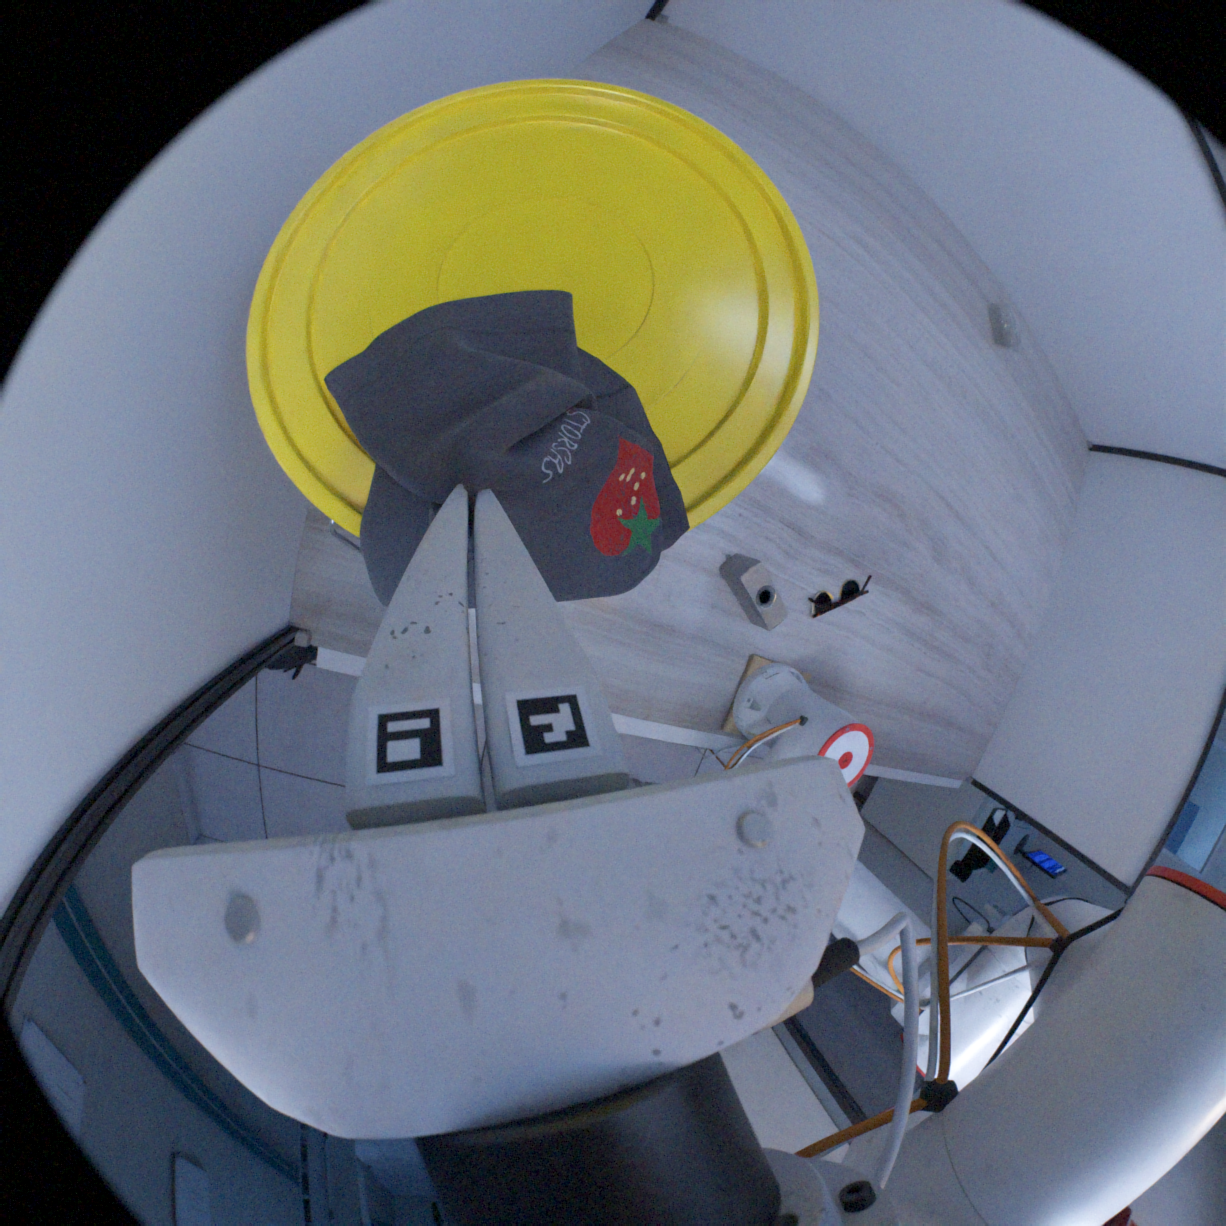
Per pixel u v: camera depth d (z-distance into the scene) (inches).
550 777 2.69
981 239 20.25
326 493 5.69
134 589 4.90
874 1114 33.57
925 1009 13.36
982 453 31.12
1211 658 25.63
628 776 3.02
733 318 7.75
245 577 11.24
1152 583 32.55
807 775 3.05
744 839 2.53
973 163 12.38
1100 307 18.56
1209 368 13.55
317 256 3.52
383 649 2.81
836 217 18.05
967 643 39.62
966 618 38.06
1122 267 12.64
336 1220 39.21
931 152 13.31
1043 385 31.40
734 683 29.64
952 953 14.97
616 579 8.66
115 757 4.71
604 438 6.27
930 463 29.21
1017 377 29.52
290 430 5.03
